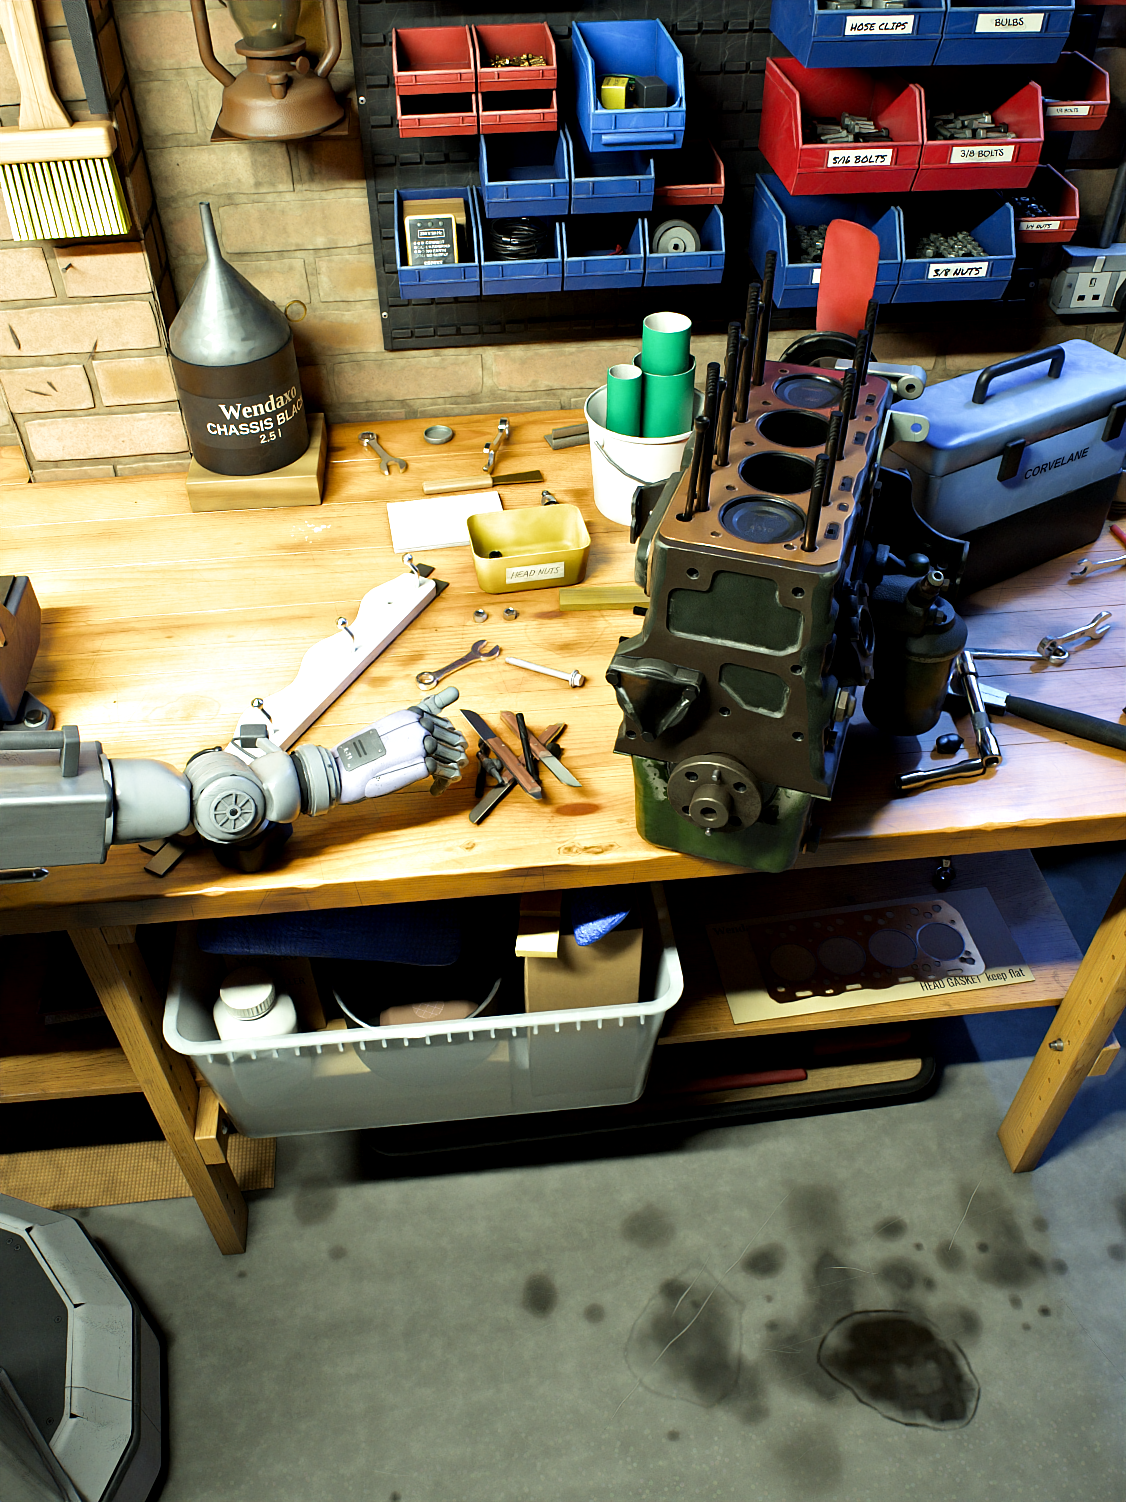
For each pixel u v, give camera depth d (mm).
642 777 1077
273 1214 1806
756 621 926
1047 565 1481
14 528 1565
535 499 1598
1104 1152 1861
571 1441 1576
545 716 1290
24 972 1691
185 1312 1701
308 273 1604
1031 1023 2033
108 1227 1792
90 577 1483
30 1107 1934
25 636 1297
